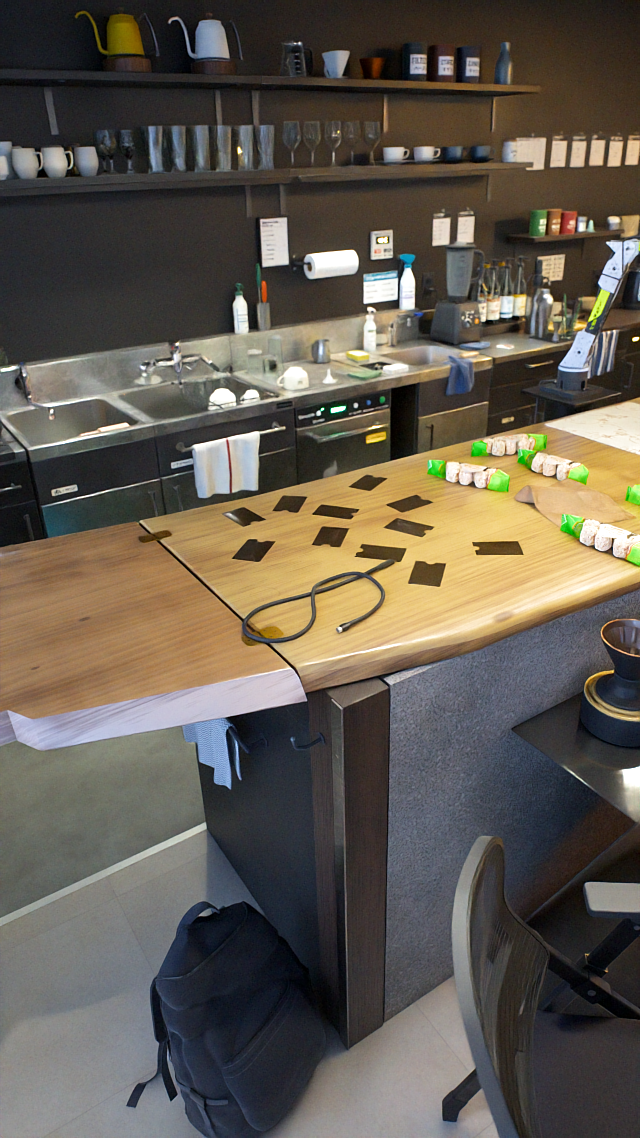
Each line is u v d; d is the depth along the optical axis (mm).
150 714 1114
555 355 3646
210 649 1223
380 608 1321
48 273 2829
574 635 1439
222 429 2811
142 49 2581
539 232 3812
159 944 1810
